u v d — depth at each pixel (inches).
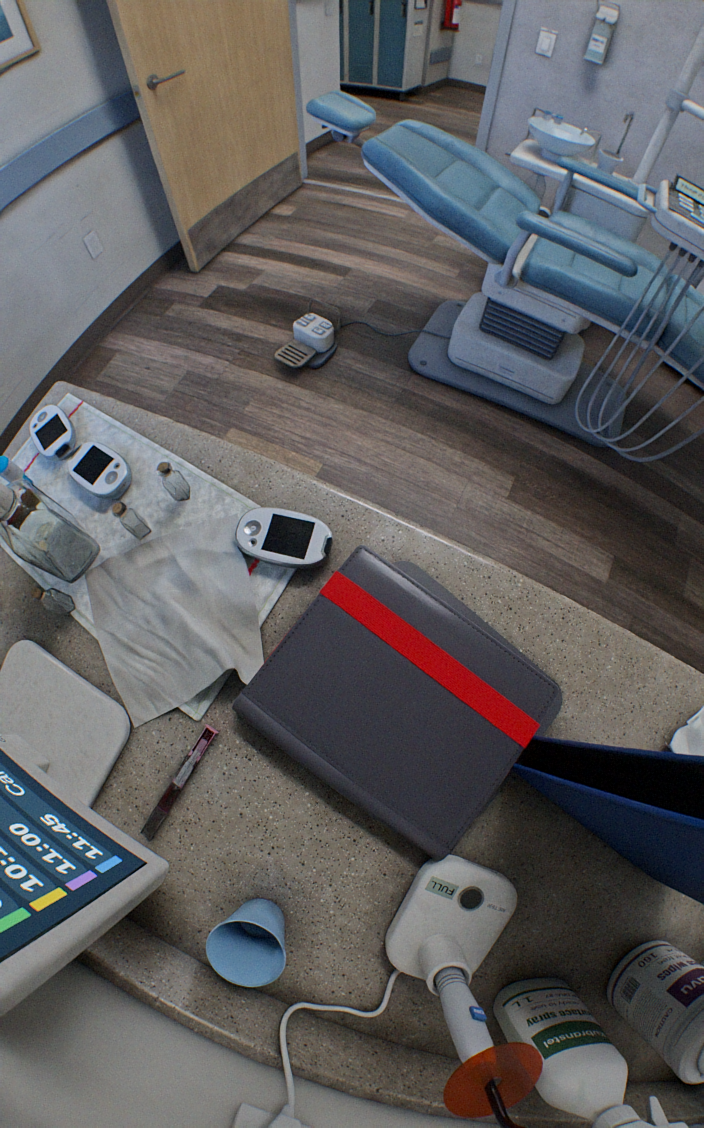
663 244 57.00
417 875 15.27
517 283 41.93
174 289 68.95
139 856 11.63
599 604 55.33
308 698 15.82
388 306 67.22
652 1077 12.25
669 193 23.54
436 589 18.25
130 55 26.12
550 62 34.59
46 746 16.03
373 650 16.25
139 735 16.82
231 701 17.23
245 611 17.81
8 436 58.34
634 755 9.44
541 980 14.07
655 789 8.66
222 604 17.90
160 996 11.26
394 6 60.90
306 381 62.89
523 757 16.69
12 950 5.24
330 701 15.81
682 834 6.83
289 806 16.31
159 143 42.06
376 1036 13.77
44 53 20.05
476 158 38.49
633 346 67.21
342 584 16.78
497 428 61.33
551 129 38.51
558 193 43.37
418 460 59.76
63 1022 8.28
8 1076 5.21
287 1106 8.20
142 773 16.45
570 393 62.10
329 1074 10.58
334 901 15.40
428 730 15.60
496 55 36.72
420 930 14.03
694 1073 7.61
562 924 15.03
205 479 19.30
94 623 17.66
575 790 10.91
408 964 13.67
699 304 40.63
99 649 17.61
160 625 17.49
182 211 56.19
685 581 56.32
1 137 25.83
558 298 41.22
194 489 19.18
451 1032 8.86
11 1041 6.38
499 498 58.61
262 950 14.01
